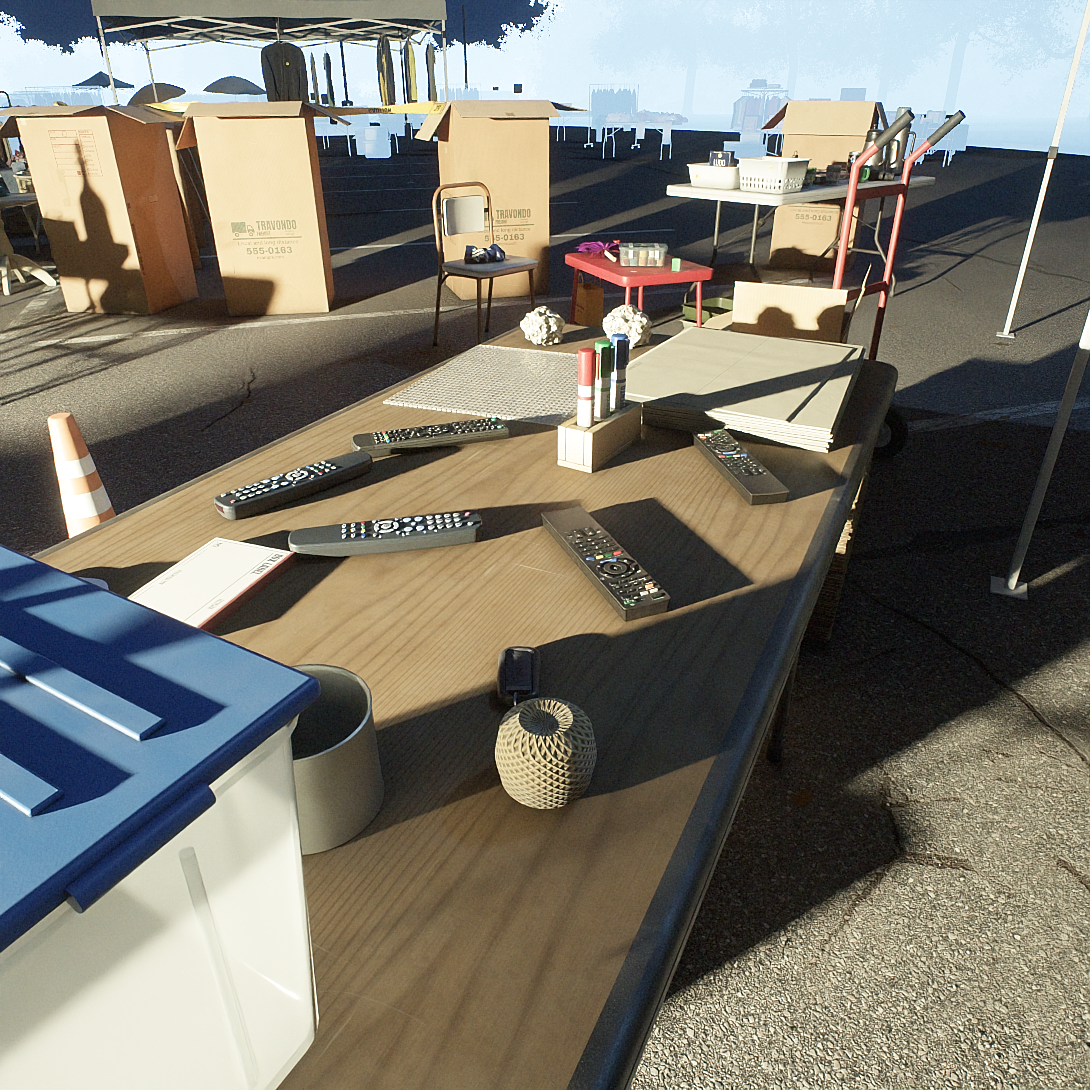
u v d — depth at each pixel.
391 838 0.521
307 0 8.629
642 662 0.684
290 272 4.893
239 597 0.755
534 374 1.401
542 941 0.457
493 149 4.947
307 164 4.628
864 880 1.359
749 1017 1.155
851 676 1.843
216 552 0.829
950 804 1.505
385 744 0.598
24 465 2.935
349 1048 0.404
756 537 0.879
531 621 0.739
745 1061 1.101
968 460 2.945
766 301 1.997
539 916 0.471
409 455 1.084
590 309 4.603
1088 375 3.864
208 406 3.493
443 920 0.469
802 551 0.851
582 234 7.928
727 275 4.644
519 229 5.219
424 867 0.502
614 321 1.508
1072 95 44.859
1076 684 1.811
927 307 5.131
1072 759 1.604
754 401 1.169
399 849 0.514
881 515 2.556
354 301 5.309
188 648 0.331
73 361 4.123
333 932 0.462
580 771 0.524
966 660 1.893
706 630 0.725
